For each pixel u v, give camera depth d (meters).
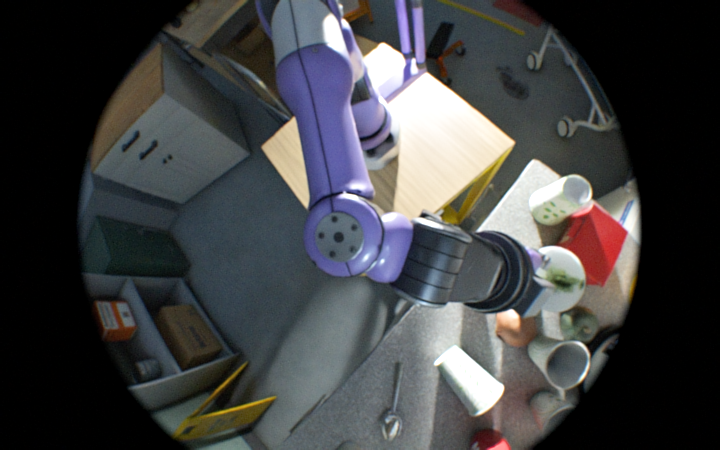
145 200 1.700
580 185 0.374
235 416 1.225
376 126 0.477
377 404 0.487
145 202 1.681
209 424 1.085
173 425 1.090
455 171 0.537
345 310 1.453
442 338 0.482
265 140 1.856
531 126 1.370
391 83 0.520
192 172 1.728
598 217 0.381
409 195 0.554
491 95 1.469
